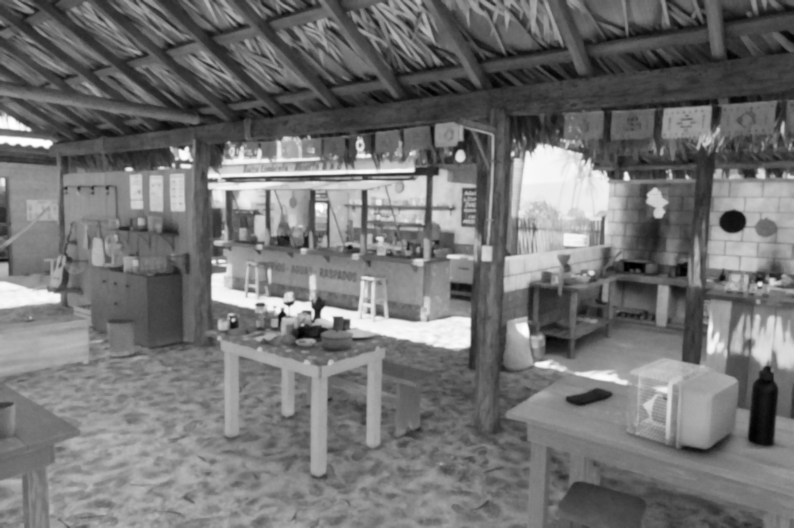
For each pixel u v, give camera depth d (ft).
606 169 29.734
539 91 11.663
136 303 20.168
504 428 13.267
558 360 19.653
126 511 9.441
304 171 27.817
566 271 19.931
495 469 11.272
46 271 39.528
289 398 13.736
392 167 24.373
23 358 16.271
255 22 13.246
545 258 21.867
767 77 9.242
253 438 12.494
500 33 11.717
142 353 19.291
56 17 16.116
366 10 12.403
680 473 6.645
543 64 11.723
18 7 17.379
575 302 19.687
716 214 26.187
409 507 9.783
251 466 11.159
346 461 11.484
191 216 20.031
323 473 10.809
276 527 9.080
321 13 12.540
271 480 10.612
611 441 6.916
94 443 12.038
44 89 15.436
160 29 15.912
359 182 25.456
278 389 15.845
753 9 9.204
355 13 12.489
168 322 20.386
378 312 27.405
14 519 9.136
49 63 20.211
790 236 24.486
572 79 11.240
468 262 31.493
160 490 10.142
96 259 24.008
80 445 11.934
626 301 28.635
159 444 12.094
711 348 14.853
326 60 14.620
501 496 10.232
